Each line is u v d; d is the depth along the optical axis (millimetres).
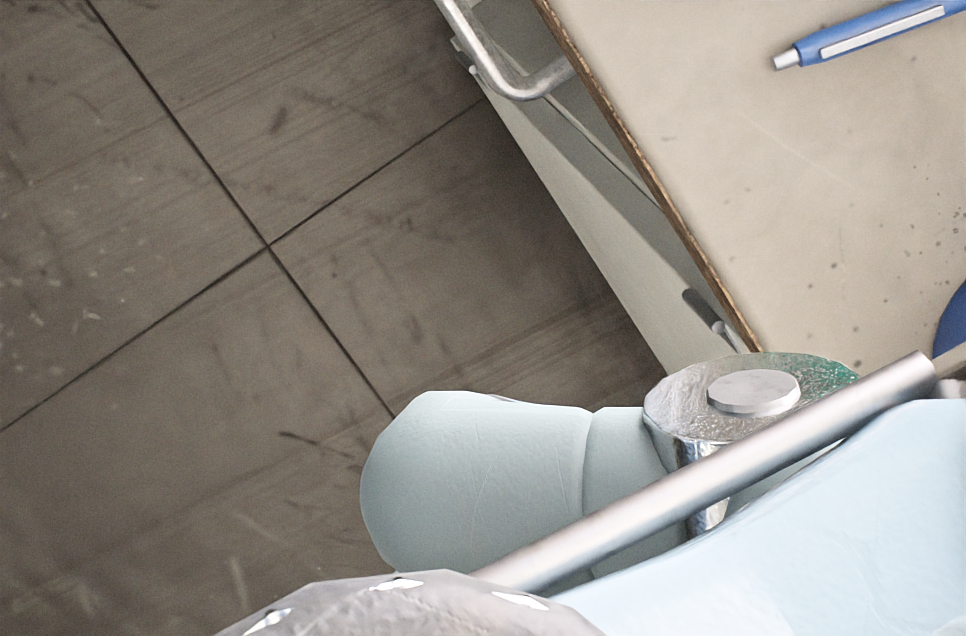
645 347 1635
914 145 594
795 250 597
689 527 134
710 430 131
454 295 1579
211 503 1594
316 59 1487
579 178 1108
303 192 1521
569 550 76
